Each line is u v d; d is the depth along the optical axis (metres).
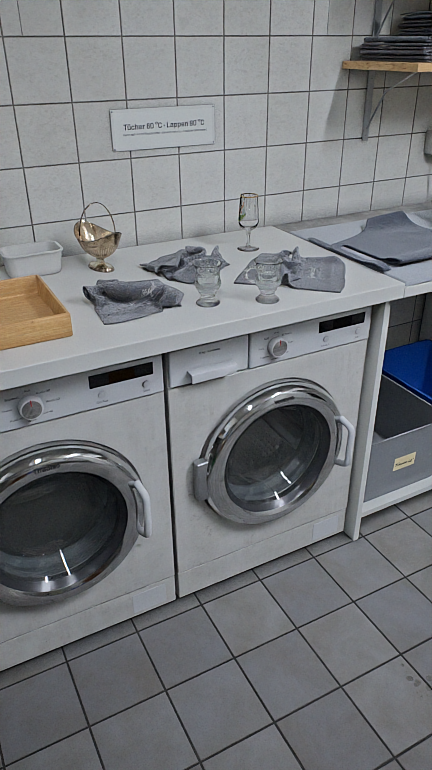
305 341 1.563
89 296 1.409
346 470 1.882
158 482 1.543
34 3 1.452
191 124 1.752
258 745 1.421
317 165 2.016
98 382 1.329
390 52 1.766
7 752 1.411
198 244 1.845
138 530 1.520
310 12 1.778
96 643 1.666
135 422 1.428
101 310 1.383
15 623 1.525
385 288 1.511
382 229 1.939
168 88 1.683
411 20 1.864
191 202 1.863
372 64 1.784
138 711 1.495
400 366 2.529
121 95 1.634
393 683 1.556
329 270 1.613
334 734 1.442
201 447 1.559
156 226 1.844
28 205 1.646
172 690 1.544
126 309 1.387
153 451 1.491
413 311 2.544
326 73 1.886
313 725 1.462
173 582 1.737
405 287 1.544
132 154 1.716
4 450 1.299
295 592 1.815
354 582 1.847
